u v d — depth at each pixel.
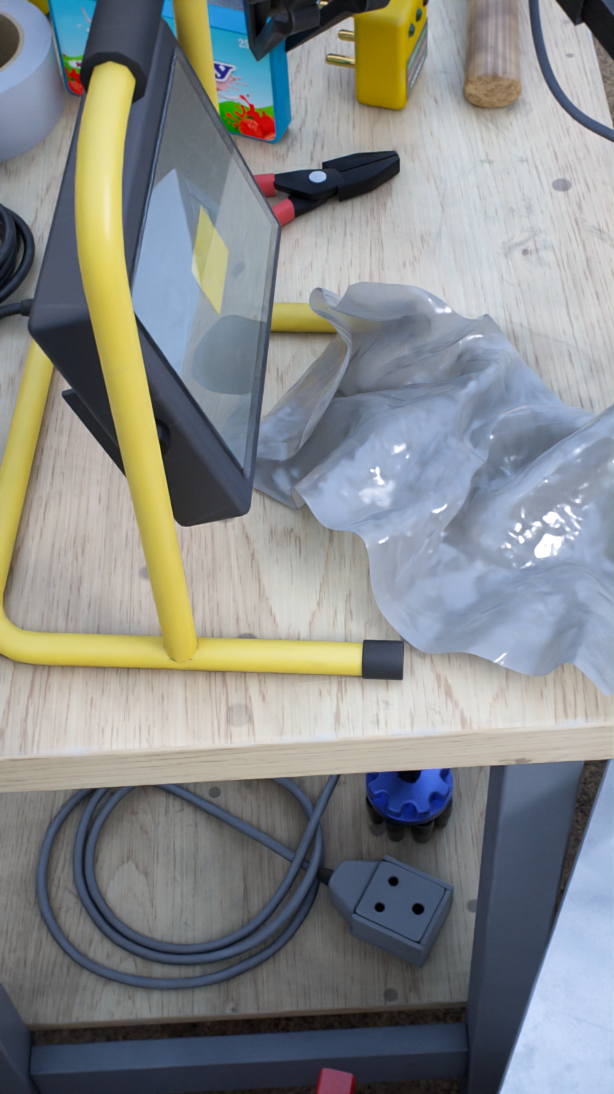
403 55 0.944
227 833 1.363
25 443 0.813
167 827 1.368
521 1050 0.760
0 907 1.331
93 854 1.349
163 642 0.734
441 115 0.975
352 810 1.370
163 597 0.688
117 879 1.342
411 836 1.353
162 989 1.282
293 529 0.790
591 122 0.713
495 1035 1.200
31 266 0.895
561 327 0.864
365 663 0.724
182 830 1.366
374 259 0.902
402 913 1.270
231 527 0.792
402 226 0.917
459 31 1.025
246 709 0.729
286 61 0.933
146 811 1.378
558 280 0.886
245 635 0.753
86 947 1.307
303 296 0.887
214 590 0.770
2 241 0.909
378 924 1.267
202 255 0.676
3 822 1.378
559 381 0.841
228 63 0.929
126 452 0.609
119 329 0.553
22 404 0.827
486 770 1.388
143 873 1.344
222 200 0.712
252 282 0.729
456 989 1.272
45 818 1.379
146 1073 1.271
